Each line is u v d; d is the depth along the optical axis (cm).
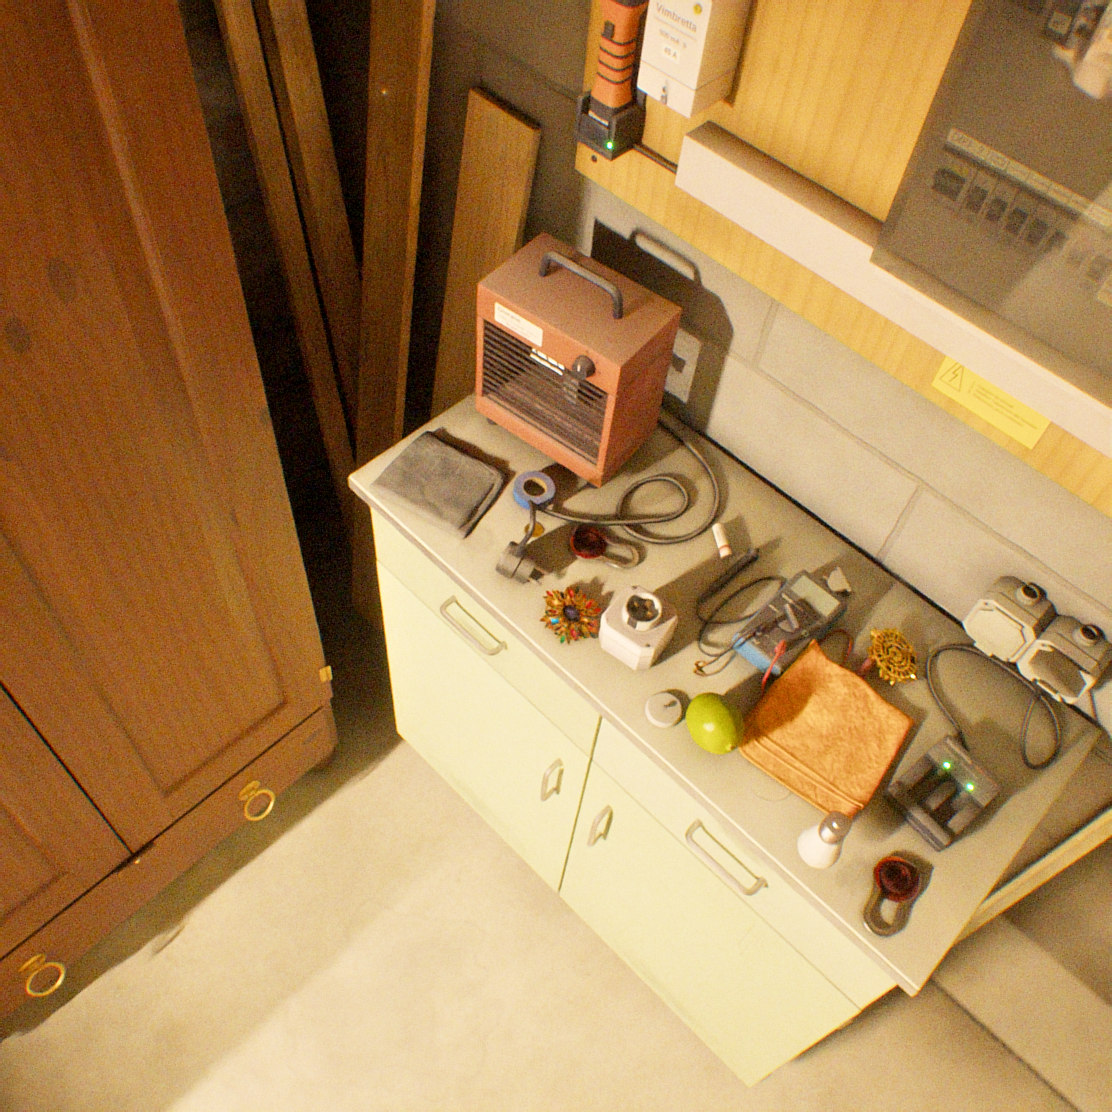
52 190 82.9
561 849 165.2
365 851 191.0
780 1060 147.9
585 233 136.5
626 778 129.6
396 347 162.0
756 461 137.9
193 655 138.0
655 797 126.5
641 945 163.8
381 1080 169.5
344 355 191.0
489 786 173.9
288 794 196.2
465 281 152.9
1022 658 116.2
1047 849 140.3
